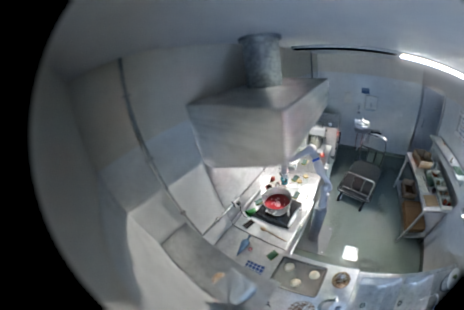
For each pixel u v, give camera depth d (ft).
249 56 2.842
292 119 1.888
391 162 9.843
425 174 4.523
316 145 7.553
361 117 10.910
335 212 7.237
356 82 9.956
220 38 2.482
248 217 4.677
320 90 3.172
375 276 1.972
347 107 11.220
